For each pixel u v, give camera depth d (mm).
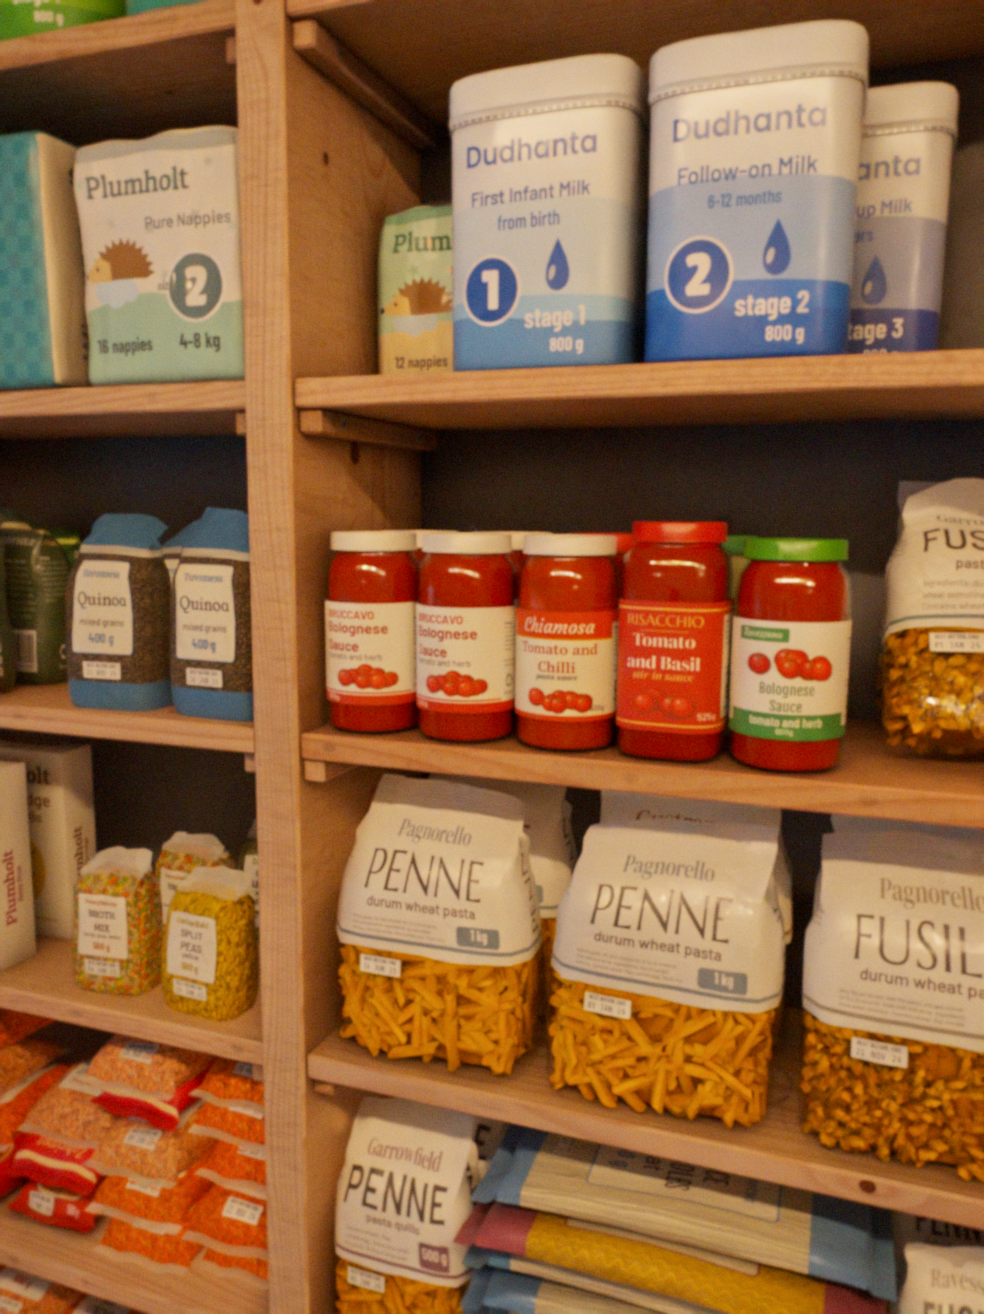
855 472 816
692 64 613
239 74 708
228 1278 919
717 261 625
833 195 603
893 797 625
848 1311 683
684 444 860
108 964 896
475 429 910
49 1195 996
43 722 854
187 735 804
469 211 679
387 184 849
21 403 818
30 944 977
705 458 855
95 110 862
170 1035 853
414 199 898
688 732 671
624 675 685
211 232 750
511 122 659
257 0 696
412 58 758
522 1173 781
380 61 763
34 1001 902
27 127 902
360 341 821
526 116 655
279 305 721
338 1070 797
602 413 758
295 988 796
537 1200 757
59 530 1060
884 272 694
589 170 645
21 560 951
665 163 631
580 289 657
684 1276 703
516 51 745
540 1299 750
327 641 768
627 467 879
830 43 589
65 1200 989
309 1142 820
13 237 792
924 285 690
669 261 636
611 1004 718
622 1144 721
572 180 649
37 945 1004
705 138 618
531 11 686
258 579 758
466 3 676
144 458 1051
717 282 627
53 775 995
